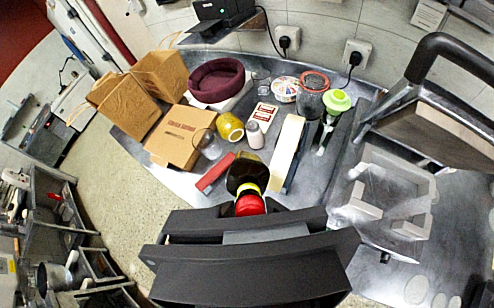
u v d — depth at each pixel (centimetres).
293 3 40.7
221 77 66.1
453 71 25.6
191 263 6.0
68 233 126.0
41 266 58.2
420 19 21.8
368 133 40.2
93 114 264.7
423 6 18.7
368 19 32.8
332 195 35.2
